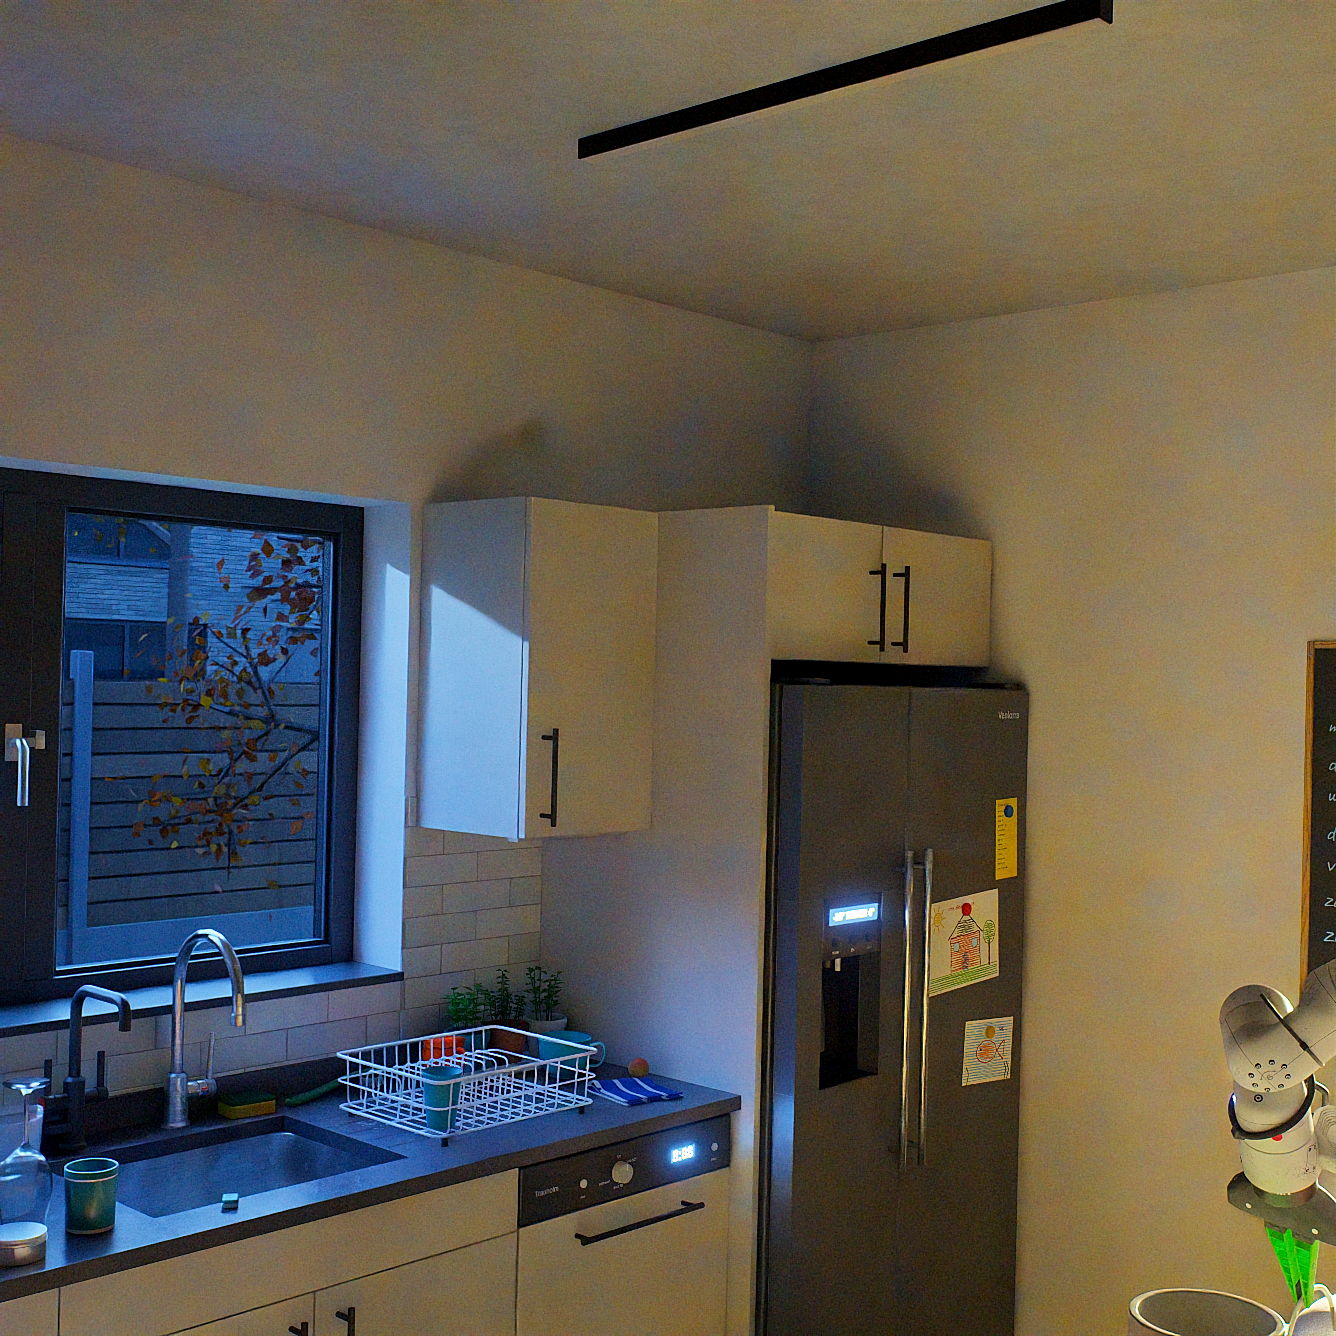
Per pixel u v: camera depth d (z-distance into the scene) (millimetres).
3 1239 2429
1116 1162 4014
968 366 4341
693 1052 3628
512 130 2915
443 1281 2985
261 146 3038
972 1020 3973
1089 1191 4060
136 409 3190
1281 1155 1644
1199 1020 3880
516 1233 3110
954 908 3910
